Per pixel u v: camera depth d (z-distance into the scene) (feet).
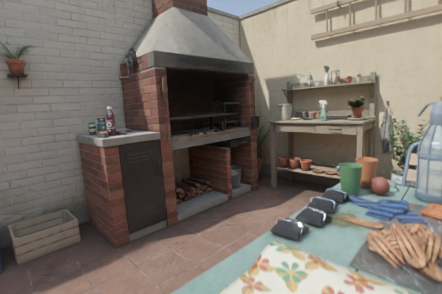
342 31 9.061
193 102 10.730
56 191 7.530
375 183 2.699
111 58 8.473
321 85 10.040
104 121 7.942
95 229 7.644
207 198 9.249
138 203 6.897
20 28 6.651
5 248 6.655
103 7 8.163
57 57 7.335
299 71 10.797
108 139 6.161
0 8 6.318
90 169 7.294
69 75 7.599
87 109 8.038
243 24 12.664
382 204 2.404
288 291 1.369
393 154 8.581
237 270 1.623
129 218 6.730
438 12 7.188
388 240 1.684
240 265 1.674
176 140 7.665
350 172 2.669
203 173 10.489
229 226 7.454
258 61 12.304
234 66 9.265
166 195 7.515
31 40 6.849
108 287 5.003
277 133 12.054
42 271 5.590
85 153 7.465
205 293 1.428
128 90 8.448
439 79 7.393
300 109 11.006
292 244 1.888
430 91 7.596
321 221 2.101
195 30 8.589
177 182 10.742
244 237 6.764
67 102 7.610
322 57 9.979
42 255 6.243
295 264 1.513
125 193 6.615
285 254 1.601
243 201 9.378
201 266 5.589
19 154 6.822
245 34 12.659
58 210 7.593
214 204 9.049
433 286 1.331
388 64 8.338
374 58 8.625
